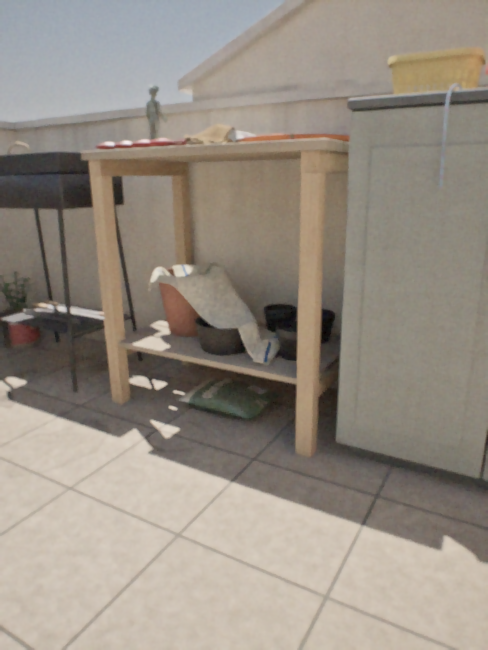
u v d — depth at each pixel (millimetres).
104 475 1220
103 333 2235
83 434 1419
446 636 774
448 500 1109
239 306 1518
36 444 1366
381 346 1126
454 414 1081
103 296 1520
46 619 813
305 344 1206
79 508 1096
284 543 985
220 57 1571
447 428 1097
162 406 1592
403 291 1068
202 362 1400
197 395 1540
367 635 780
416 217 1014
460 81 1014
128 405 1601
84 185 1581
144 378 1818
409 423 1140
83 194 1593
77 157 1551
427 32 1291
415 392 1113
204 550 969
